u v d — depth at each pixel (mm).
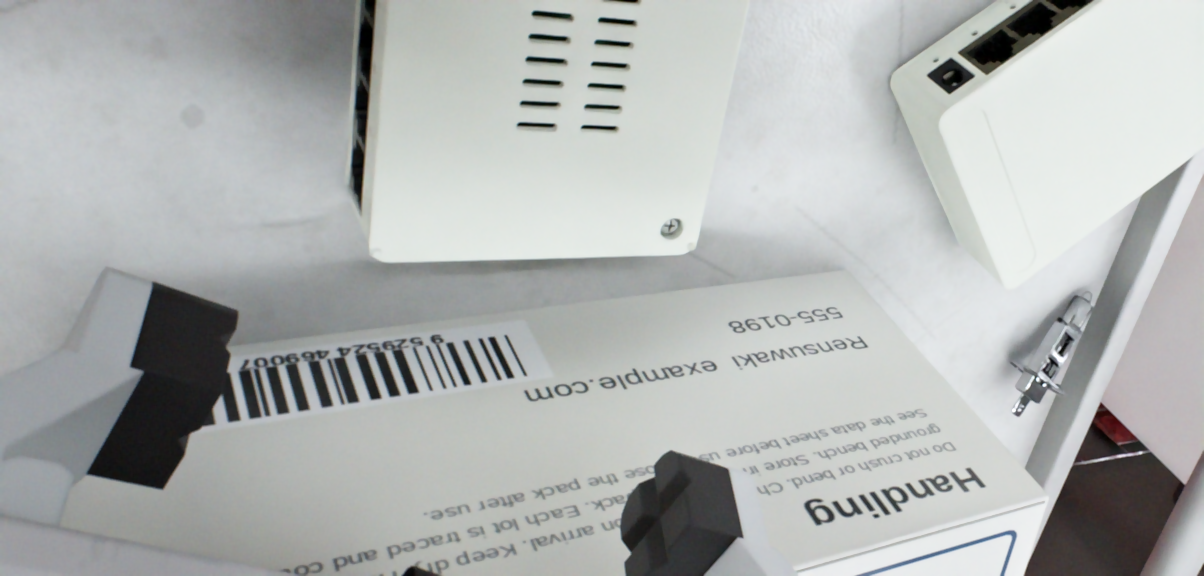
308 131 261
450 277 299
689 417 293
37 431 118
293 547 233
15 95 228
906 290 391
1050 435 472
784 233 350
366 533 240
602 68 262
